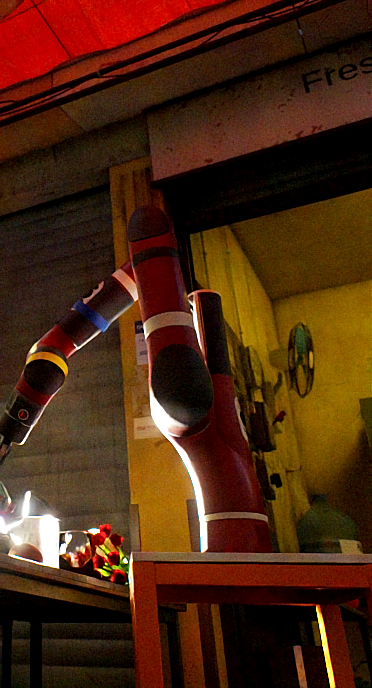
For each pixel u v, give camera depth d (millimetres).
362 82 2519
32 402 1572
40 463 2701
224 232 3739
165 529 2196
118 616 2069
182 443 1533
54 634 2386
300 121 2576
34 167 3216
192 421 1416
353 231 4076
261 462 2918
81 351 2842
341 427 4258
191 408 1387
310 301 4702
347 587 1204
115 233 2813
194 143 2776
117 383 2696
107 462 2567
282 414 3231
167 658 2030
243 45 2598
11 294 3156
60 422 2738
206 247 3317
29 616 2149
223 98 2804
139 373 2481
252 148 2629
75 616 2132
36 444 2748
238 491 1429
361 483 4070
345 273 4501
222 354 1611
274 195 2688
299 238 4157
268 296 4804
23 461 2744
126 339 2570
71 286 3015
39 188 3147
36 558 1501
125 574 1879
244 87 2775
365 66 2542
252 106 2715
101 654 2279
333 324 4558
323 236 4131
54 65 2896
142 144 2951
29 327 3029
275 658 2273
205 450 1506
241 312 3722
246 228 4079
